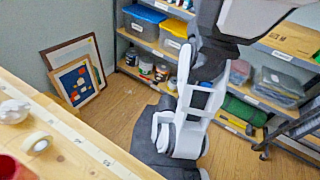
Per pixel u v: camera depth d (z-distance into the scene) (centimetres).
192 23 56.9
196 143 58.6
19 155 35.8
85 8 105.3
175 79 147.3
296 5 30.6
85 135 41.9
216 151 129.6
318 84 112.6
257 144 131.7
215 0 32.7
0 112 36.8
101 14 119.8
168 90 150.2
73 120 44.2
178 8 101.4
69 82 113.3
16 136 38.4
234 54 45.6
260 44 89.0
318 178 132.2
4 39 76.2
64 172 35.1
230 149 133.6
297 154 144.8
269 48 88.0
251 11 32.4
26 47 85.7
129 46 173.6
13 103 38.9
